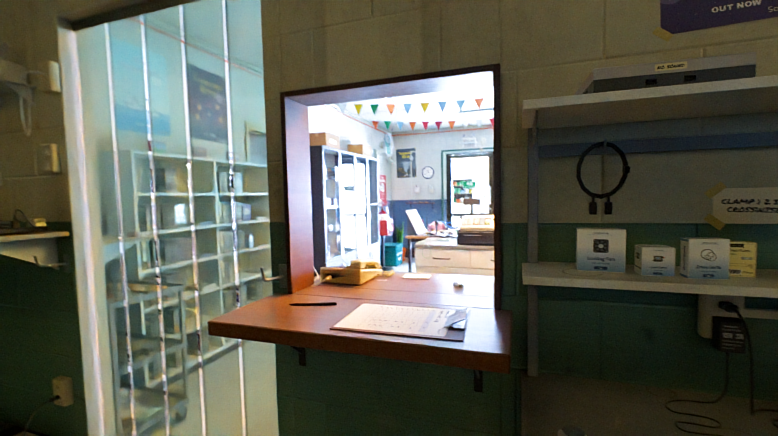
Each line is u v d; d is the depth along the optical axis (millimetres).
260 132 3862
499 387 1039
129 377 2416
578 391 895
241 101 3556
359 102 5208
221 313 2973
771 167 815
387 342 814
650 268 780
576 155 913
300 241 1276
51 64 1516
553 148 929
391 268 6520
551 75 944
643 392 885
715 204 849
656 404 834
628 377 932
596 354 952
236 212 3166
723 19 823
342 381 1201
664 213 885
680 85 641
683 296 883
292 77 1188
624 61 891
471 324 908
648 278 758
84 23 1557
